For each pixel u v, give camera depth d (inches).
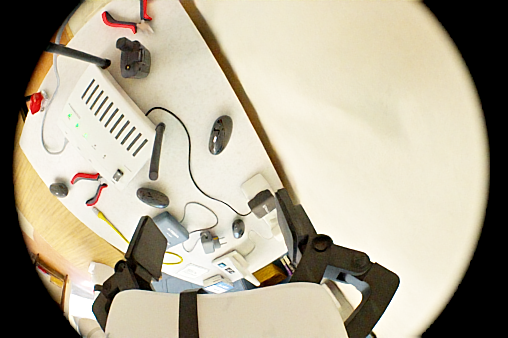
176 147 10.76
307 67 4.33
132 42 3.97
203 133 11.09
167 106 9.18
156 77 7.93
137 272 2.55
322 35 2.84
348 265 2.12
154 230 3.88
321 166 8.14
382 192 4.33
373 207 5.27
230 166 13.23
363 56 2.32
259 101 10.48
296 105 6.66
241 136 12.33
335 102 4.33
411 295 3.29
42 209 7.11
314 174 9.73
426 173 2.19
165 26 6.30
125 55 4.27
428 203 2.30
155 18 5.64
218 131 10.28
